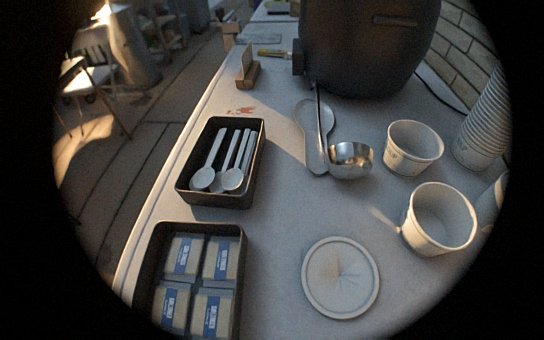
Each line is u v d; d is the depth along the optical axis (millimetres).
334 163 321
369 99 536
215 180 343
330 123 458
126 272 252
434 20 364
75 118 1712
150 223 308
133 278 246
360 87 459
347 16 361
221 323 208
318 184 357
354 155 307
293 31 935
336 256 267
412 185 348
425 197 295
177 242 277
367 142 426
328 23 391
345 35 384
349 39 385
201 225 270
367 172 322
